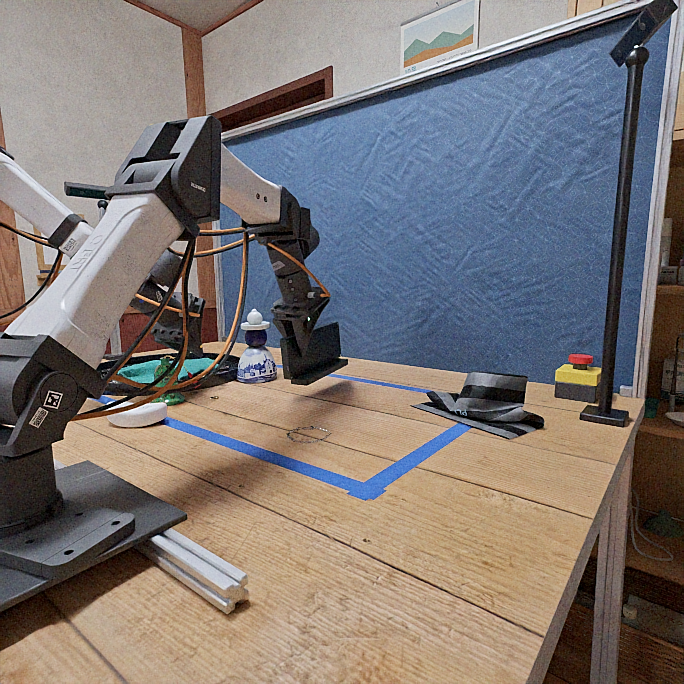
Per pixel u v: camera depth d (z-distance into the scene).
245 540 0.400
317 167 1.261
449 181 1.030
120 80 2.124
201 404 0.823
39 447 0.354
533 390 0.903
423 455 0.582
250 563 0.369
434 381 0.984
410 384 0.958
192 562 0.339
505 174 0.954
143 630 0.302
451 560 0.370
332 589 0.337
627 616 1.195
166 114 2.304
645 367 0.827
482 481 0.509
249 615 0.313
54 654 0.286
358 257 1.213
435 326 1.097
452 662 0.275
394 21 1.693
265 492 0.487
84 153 2.032
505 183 0.956
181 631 0.301
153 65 2.235
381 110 1.116
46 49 1.897
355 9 1.794
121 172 0.505
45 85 1.903
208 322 2.588
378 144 1.132
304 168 1.291
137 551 0.387
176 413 0.771
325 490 0.490
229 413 0.767
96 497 0.428
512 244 0.962
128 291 0.447
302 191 1.306
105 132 2.091
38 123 1.894
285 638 0.293
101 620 0.312
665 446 1.288
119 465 0.562
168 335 0.854
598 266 0.870
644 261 0.825
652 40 0.783
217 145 0.530
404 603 0.323
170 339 0.850
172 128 0.547
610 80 0.824
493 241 0.986
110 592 0.338
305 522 0.428
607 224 0.852
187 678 0.266
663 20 0.583
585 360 0.825
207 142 0.515
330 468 0.546
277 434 0.664
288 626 0.303
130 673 0.271
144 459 0.579
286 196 0.712
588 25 0.824
